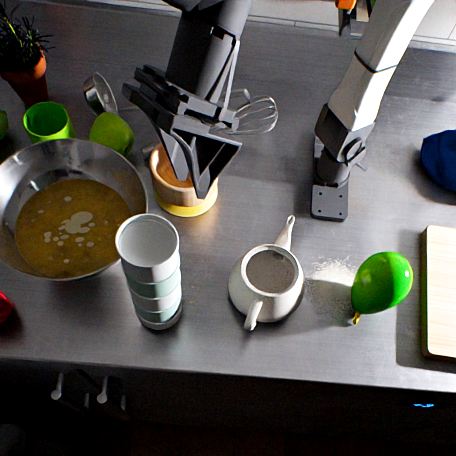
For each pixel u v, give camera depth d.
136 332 0.667
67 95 0.795
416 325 0.705
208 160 0.440
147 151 0.746
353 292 0.668
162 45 0.783
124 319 0.672
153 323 0.628
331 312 0.701
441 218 0.772
